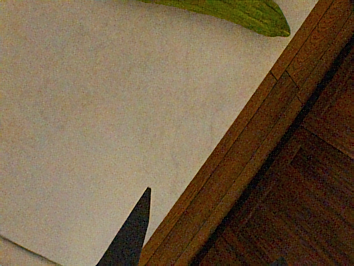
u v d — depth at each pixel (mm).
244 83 381
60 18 285
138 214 112
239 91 382
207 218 1686
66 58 298
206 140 386
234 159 1631
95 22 298
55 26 286
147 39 321
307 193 1411
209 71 359
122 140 345
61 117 313
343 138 1405
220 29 348
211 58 355
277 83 1586
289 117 1685
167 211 397
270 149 1703
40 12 278
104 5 296
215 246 1610
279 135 1697
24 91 293
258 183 1682
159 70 336
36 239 343
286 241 1379
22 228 333
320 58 1643
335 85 1550
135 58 323
